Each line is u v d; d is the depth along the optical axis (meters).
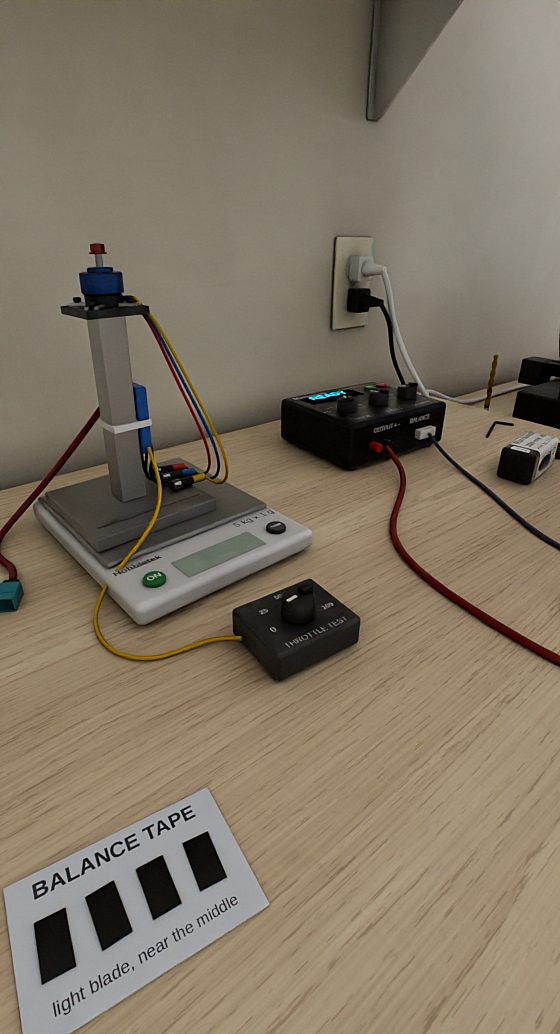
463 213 0.801
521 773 0.236
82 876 0.196
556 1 0.759
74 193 0.464
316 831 0.214
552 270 1.029
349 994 0.166
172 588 0.330
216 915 0.185
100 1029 0.158
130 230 0.506
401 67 0.582
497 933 0.180
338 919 0.185
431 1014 0.161
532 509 0.469
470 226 0.823
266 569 0.385
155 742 0.252
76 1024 0.158
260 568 0.372
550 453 0.532
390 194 0.696
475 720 0.263
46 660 0.301
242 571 0.360
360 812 0.221
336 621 0.298
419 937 0.180
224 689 0.282
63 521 0.399
